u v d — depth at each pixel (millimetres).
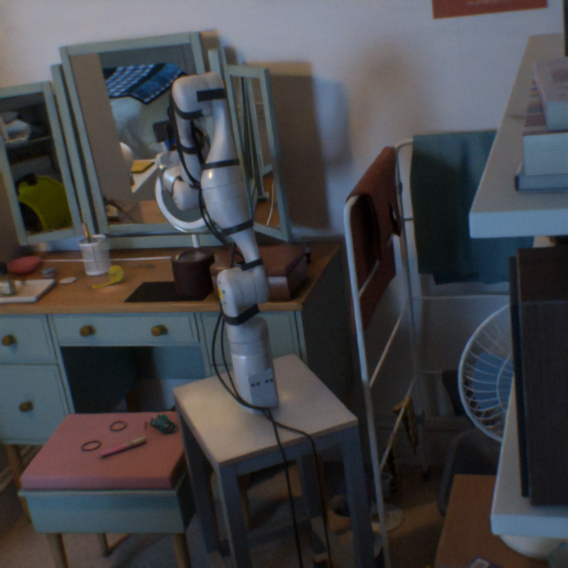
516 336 926
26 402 2988
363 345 2388
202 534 2577
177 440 2629
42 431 3021
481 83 2715
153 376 3362
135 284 2892
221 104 2146
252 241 2187
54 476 2550
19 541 3125
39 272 3108
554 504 979
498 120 2740
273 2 2786
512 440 1107
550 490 974
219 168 2152
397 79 2773
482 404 1809
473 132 2693
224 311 2222
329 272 2905
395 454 2671
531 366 928
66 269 3099
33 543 3104
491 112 2737
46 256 3246
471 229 881
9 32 3044
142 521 2559
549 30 2615
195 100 2125
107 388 3160
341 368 3013
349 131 2868
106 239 3018
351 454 2215
